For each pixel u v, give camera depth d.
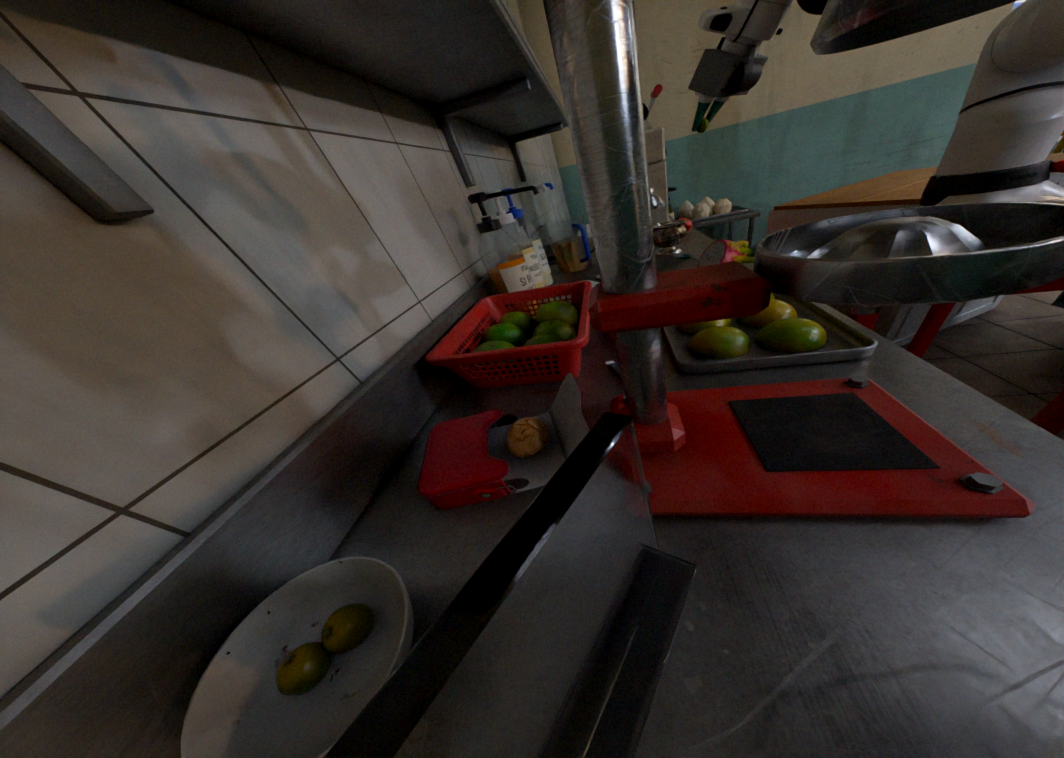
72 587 0.168
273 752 0.167
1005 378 1.235
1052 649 0.156
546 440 0.322
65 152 0.177
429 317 0.516
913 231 0.152
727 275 0.182
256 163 0.295
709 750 0.151
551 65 2.086
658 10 1.876
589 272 0.958
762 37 0.570
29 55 0.183
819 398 0.302
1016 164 0.491
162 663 0.182
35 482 0.163
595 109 0.133
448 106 0.639
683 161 2.370
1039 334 1.402
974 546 0.198
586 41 0.119
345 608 0.215
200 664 0.196
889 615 0.179
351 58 0.392
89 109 0.202
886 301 0.143
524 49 0.490
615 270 0.181
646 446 0.272
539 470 0.320
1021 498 0.198
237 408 0.250
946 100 2.009
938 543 0.203
